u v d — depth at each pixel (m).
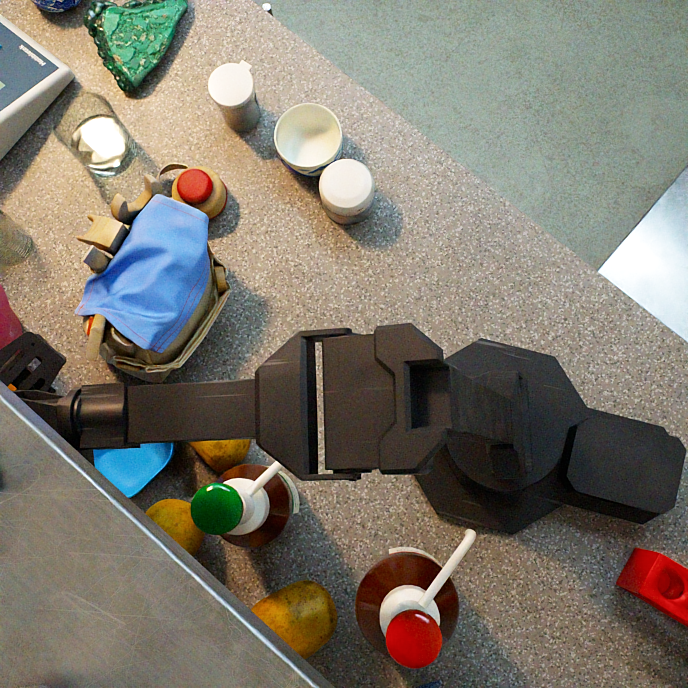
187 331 0.932
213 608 0.457
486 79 2.001
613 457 0.906
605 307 0.986
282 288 1.008
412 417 0.554
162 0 1.046
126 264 0.908
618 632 0.930
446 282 1.000
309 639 0.889
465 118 1.988
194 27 1.065
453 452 0.887
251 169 1.032
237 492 0.699
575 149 1.964
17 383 0.769
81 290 1.018
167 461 0.936
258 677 0.450
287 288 1.007
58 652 0.457
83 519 0.467
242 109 0.992
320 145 1.026
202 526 0.689
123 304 0.897
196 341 0.938
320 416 0.982
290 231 1.018
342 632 0.943
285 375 0.583
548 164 1.962
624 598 0.935
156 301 0.897
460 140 1.980
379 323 0.996
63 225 1.032
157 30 1.039
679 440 0.906
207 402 0.599
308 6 2.050
